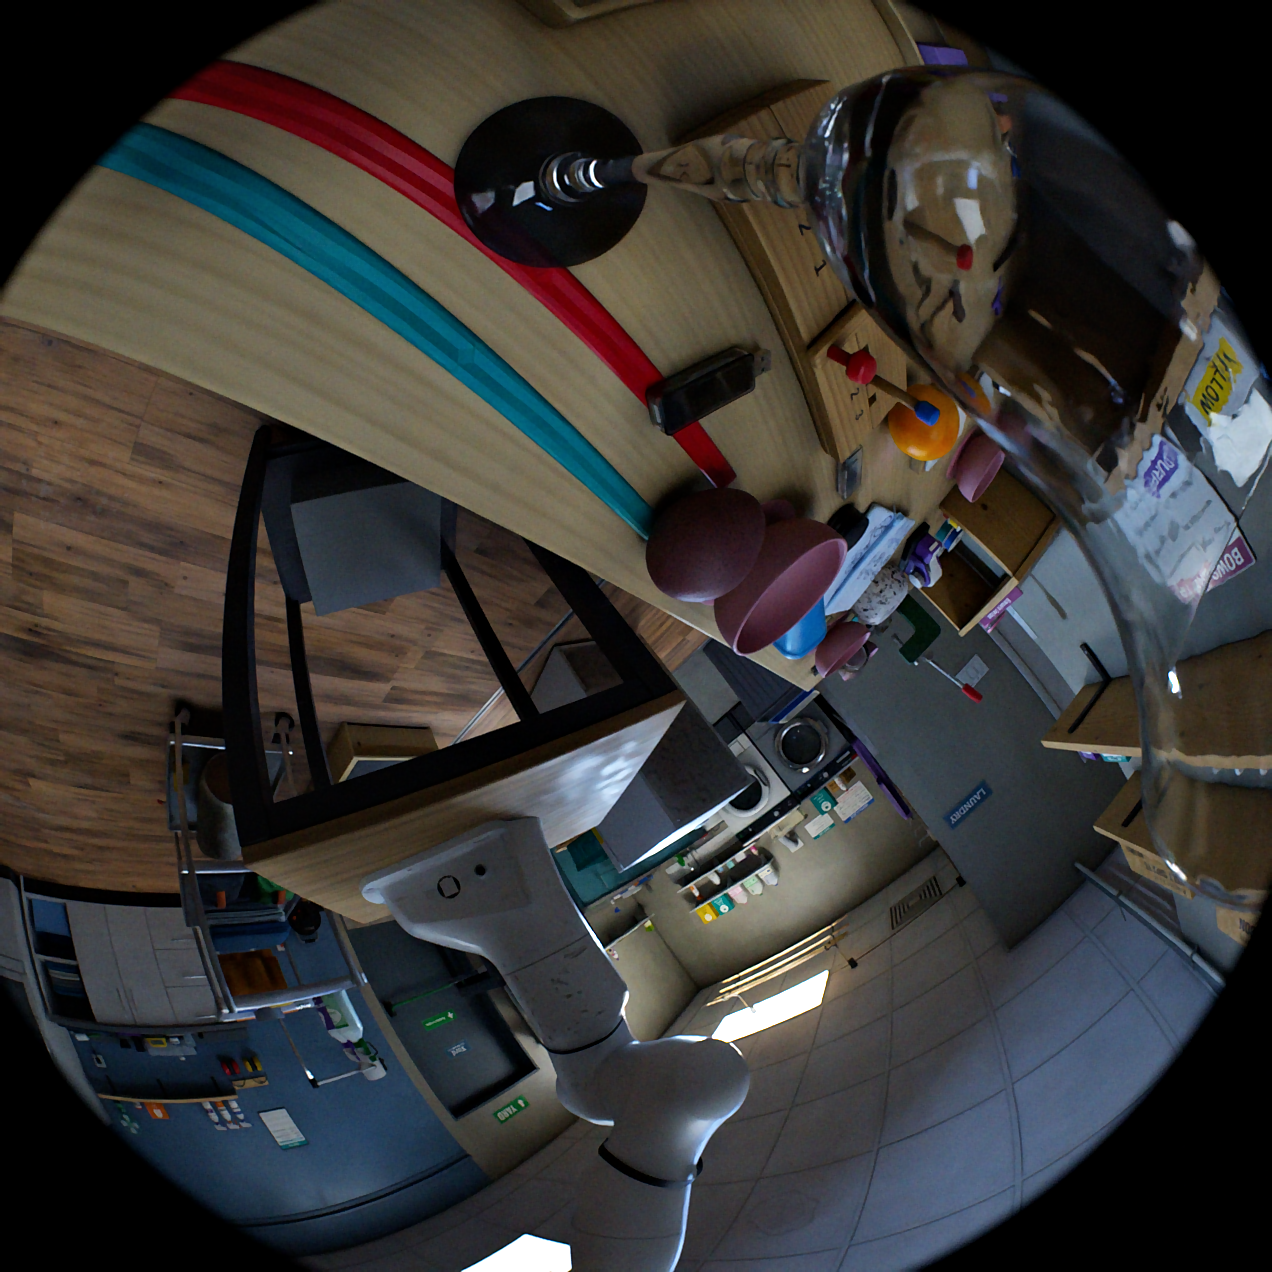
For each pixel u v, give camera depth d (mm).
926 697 1901
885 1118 785
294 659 697
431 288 101
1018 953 1176
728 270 143
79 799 659
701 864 4879
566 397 162
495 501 183
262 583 838
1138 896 618
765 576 277
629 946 4440
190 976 1046
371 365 110
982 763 1663
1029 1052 527
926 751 1849
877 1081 1096
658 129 78
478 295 111
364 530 681
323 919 2399
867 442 319
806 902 4130
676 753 1591
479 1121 1732
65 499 333
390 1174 924
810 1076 1504
